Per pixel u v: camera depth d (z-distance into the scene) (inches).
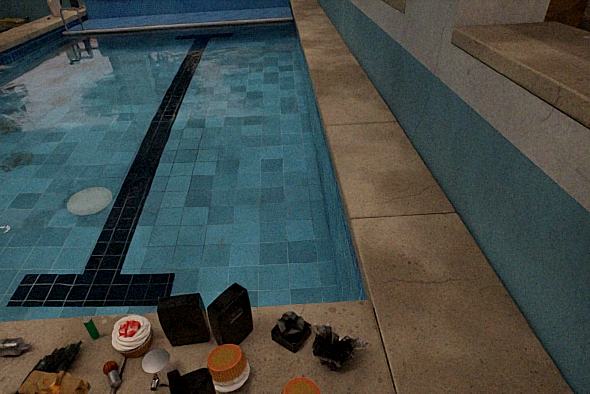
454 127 37.47
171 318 24.61
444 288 29.83
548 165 24.27
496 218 30.84
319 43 95.07
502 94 28.86
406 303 28.83
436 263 32.05
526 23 35.70
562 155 22.97
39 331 28.21
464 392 23.16
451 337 26.28
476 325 26.96
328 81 70.99
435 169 43.00
